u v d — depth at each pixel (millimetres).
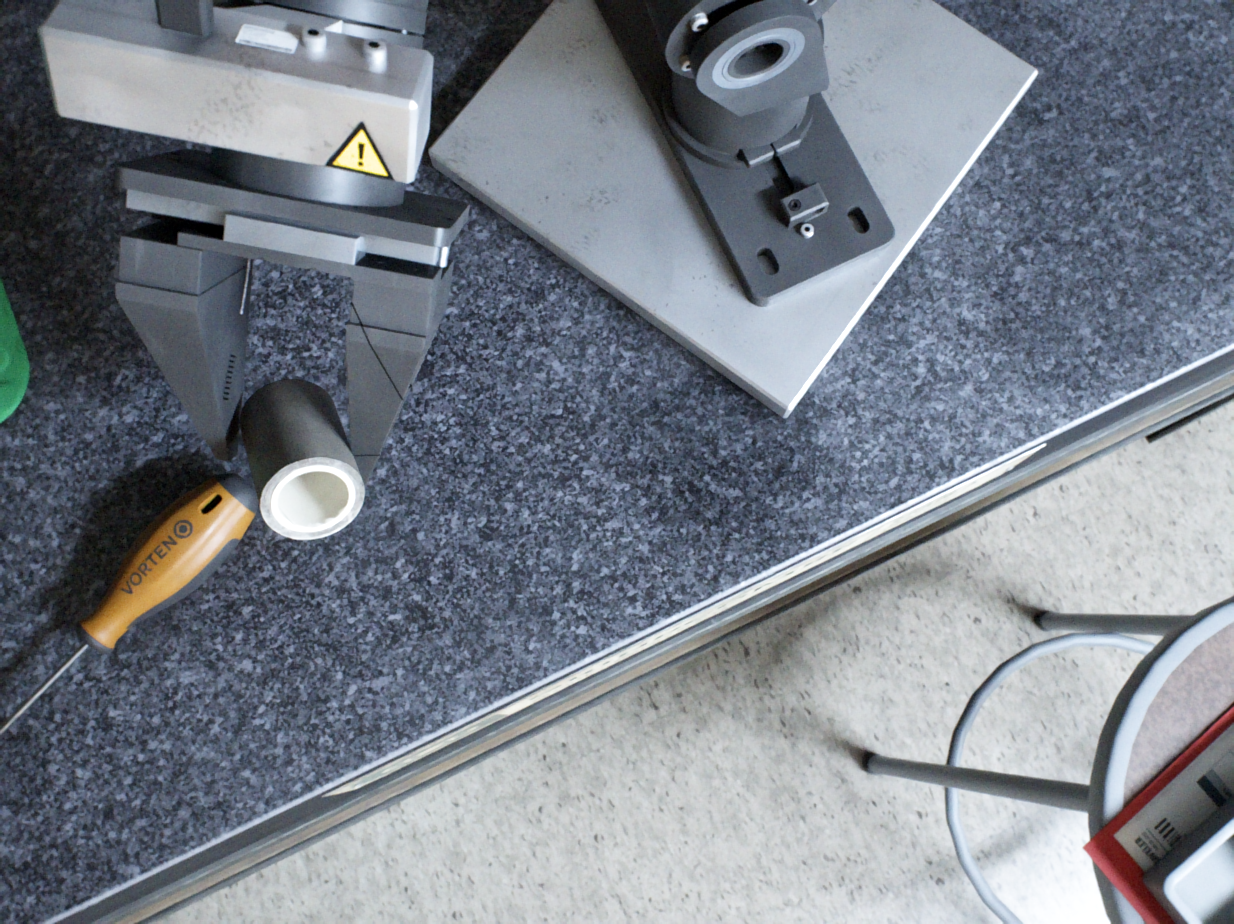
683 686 1481
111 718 524
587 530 543
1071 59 594
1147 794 819
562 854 1439
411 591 537
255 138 297
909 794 1458
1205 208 579
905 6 580
